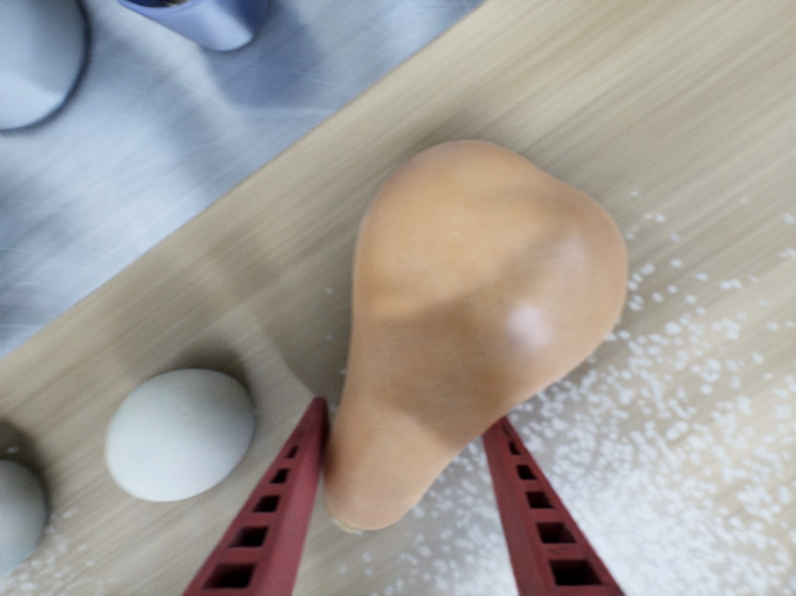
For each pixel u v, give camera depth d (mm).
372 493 109
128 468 120
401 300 84
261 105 185
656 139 138
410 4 179
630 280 137
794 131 133
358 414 104
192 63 191
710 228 135
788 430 129
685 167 136
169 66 192
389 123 149
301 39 185
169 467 119
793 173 132
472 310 77
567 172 141
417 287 81
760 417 130
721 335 133
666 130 138
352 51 182
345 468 110
